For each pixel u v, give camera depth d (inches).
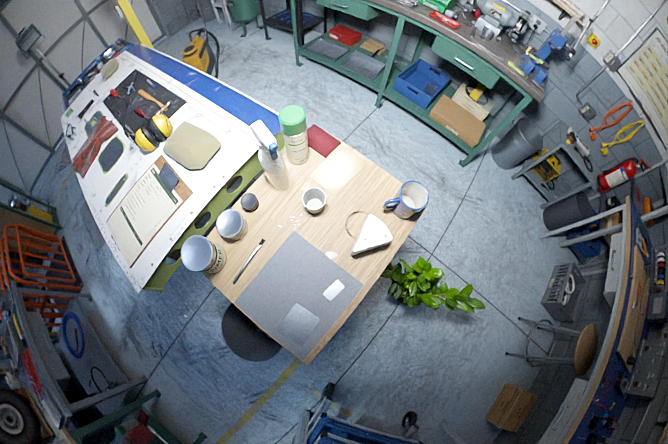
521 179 64.94
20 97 28.53
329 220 25.57
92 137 25.84
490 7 28.31
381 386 48.16
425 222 59.20
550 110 45.43
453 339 51.47
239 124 26.82
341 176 26.89
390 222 25.78
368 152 63.85
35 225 40.43
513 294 54.73
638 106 18.81
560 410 19.88
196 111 27.31
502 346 50.73
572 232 55.88
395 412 46.17
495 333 51.79
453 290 36.36
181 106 27.41
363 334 51.56
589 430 12.71
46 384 14.94
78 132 26.80
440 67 63.07
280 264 24.09
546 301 51.66
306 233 25.11
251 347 41.03
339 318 22.96
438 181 62.55
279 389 47.14
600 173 42.50
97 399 24.82
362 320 52.43
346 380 48.44
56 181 58.53
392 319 52.66
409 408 46.46
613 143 31.70
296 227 25.23
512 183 64.19
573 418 16.00
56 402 14.38
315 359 49.61
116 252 21.84
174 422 41.52
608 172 37.26
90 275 50.50
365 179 27.00
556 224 55.66
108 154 25.42
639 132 22.41
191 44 59.87
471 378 48.46
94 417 32.69
